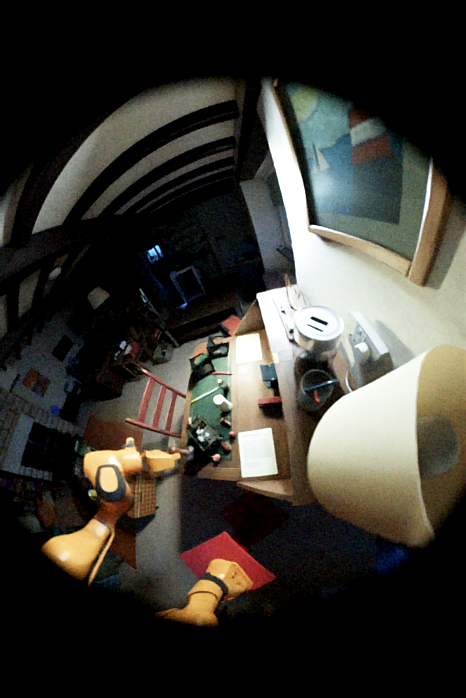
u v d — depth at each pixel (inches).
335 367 15.29
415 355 4.88
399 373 2.52
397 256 3.99
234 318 61.20
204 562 7.60
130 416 69.23
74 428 71.48
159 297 186.02
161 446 53.58
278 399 23.52
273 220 56.25
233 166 32.43
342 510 2.22
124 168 10.62
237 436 23.11
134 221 45.97
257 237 64.89
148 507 28.83
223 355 35.45
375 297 8.15
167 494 37.76
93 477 6.62
